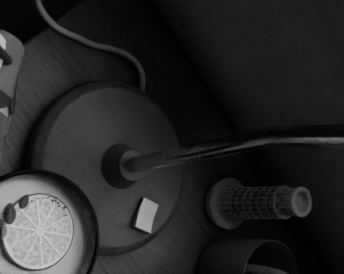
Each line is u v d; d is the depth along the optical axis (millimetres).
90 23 471
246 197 502
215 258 499
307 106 477
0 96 143
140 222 448
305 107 480
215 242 524
